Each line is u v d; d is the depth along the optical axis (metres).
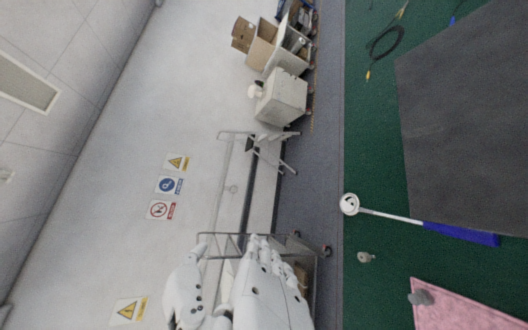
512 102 0.197
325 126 1.993
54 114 1.285
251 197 2.396
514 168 0.184
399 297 0.412
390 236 0.462
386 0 0.687
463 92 0.239
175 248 1.871
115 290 1.587
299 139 2.488
